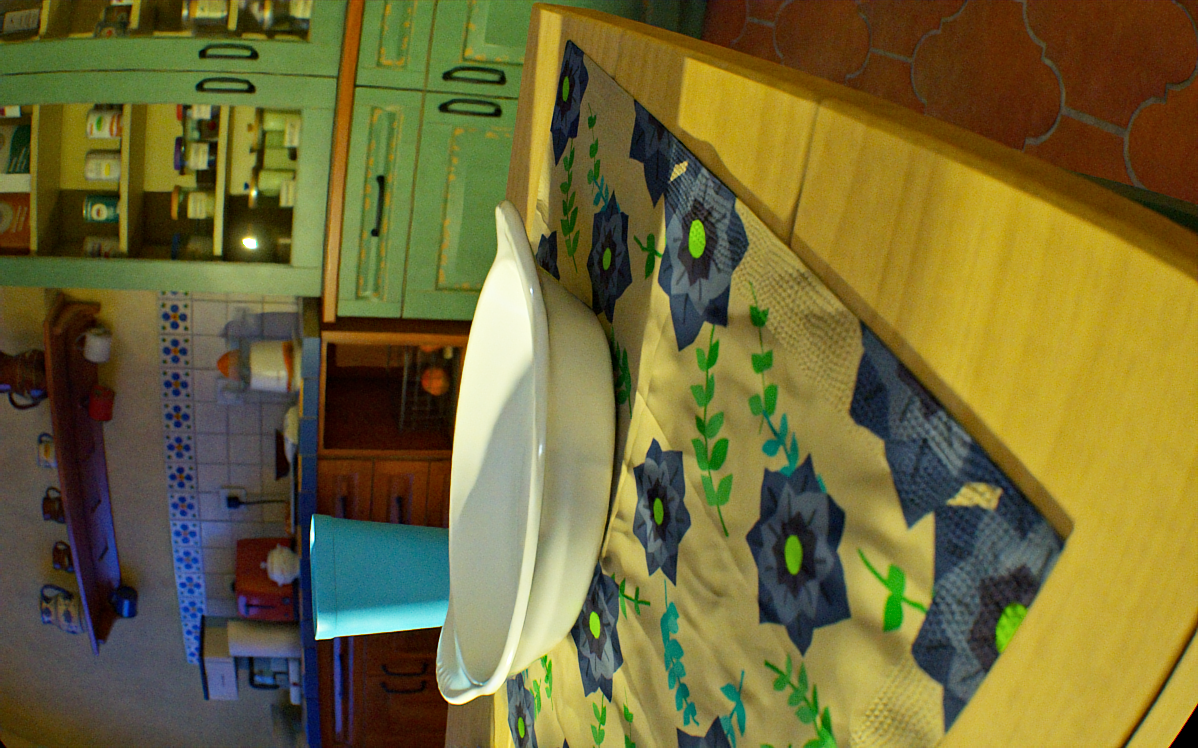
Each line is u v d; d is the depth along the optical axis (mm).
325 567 457
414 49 2034
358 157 2094
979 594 159
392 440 2481
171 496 2757
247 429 2749
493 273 367
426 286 2262
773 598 231
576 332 323
